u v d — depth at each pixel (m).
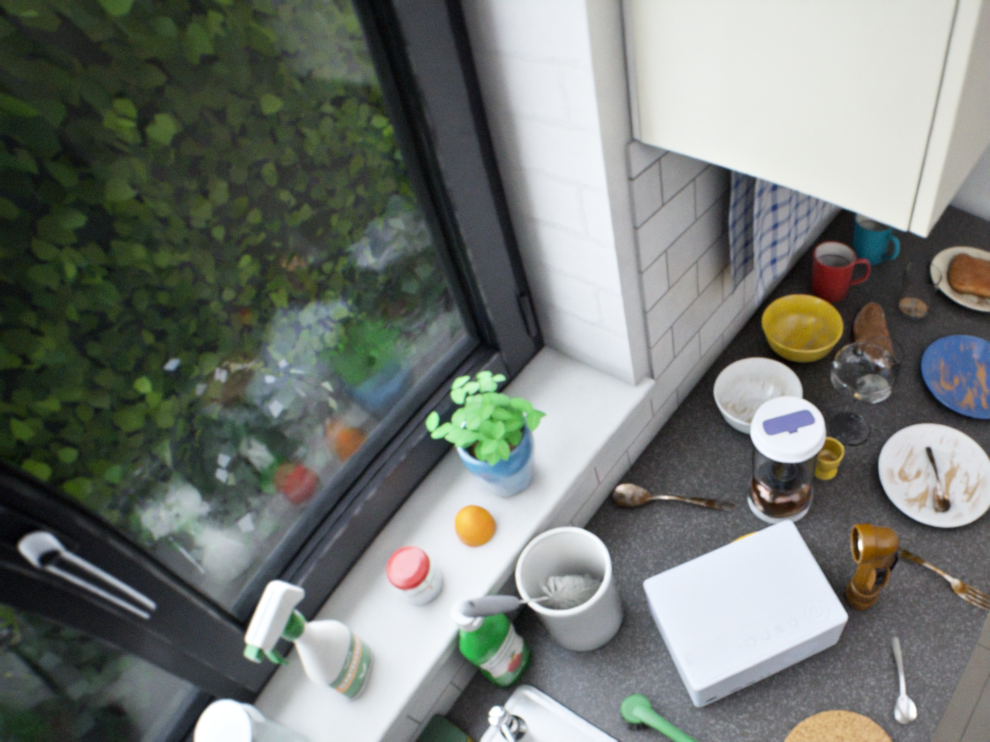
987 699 1.898
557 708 0.973
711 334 1.210
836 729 0.956
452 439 0.876
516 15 0.586
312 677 0.745
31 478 0.453
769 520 1.119
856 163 0.621
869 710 0.982
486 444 0.821
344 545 0.844
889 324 1.338
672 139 0.707
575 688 0.992
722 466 1.175
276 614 0.647
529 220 0.863
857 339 1.298
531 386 1.064
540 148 0.740
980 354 1.295
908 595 1.067
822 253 1.333
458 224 0.769
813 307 1.293
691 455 1.185
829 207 1.196
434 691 0.908
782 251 1.092
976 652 1.966
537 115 0.697
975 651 1.967
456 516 0.918
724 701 0.987
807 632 0.934
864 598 1.016
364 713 0.814
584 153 0.716
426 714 0.913
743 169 0.697
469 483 0.980
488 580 0.908
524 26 0.594
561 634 0.957
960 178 0.680
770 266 1.103
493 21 0.604
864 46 0.513
